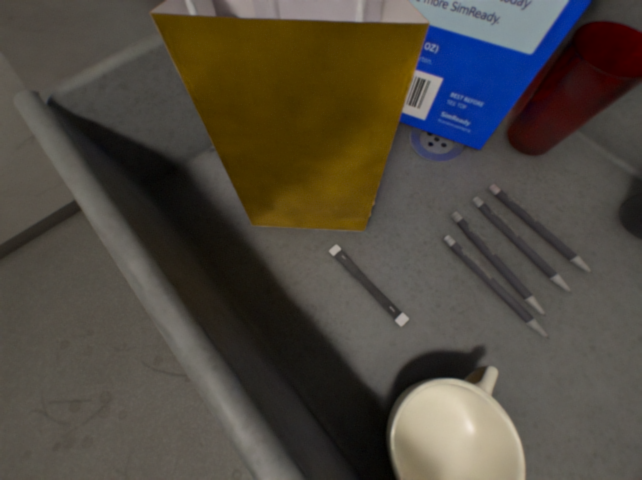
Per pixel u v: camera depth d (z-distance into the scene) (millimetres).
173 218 340
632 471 254
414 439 255
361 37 139
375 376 281
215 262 321
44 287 1099
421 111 358
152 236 207
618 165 368
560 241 321
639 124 331
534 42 257
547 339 293
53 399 965
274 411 165
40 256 1143
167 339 160
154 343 1029
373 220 340
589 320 300
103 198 190
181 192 353
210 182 358
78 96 238
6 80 787
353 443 261
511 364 285
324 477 159
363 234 334
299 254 325
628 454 259
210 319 185
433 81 322
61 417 947
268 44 144
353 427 266
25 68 264
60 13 291
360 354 288
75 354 1015
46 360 1008
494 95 307
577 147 378
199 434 931
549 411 270
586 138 379
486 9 252
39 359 1009
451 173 363
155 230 231
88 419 945
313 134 200
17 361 1007
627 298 308
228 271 318
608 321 300
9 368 999
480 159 371
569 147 378
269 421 150
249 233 334
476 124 342
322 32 138
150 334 1040
